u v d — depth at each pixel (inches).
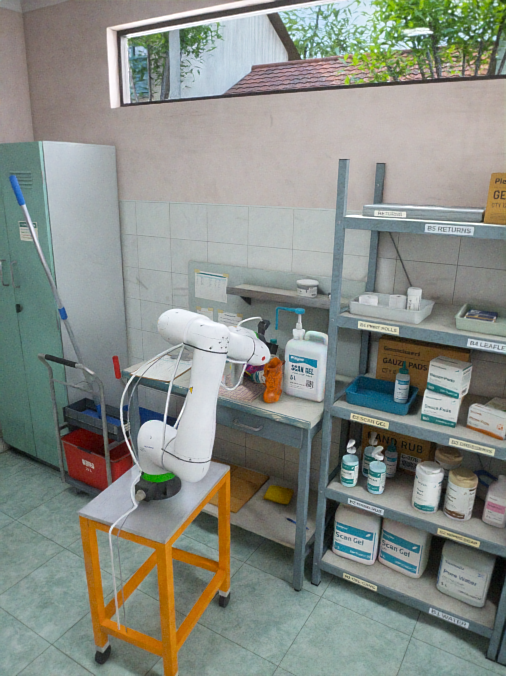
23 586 87.94
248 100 91.62
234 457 115.84
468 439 68.76
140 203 111.14
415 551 82.15
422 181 79.71
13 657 74.50
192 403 61.93
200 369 61.12
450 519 75.66
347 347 93.13
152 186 108.25
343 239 71.22
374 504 79.07
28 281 106.68
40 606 83.87
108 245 113.57
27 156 96.92
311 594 87.55
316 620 82.26
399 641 78.42
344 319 73.60
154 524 63.76
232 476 107.92
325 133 85.83
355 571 85.48
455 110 74.64
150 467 67.59
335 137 85.12
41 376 113.04
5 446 131.75
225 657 75.51
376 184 81.98
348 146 84.37
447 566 78.99
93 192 107.34
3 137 117.21
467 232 61.94
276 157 91.66
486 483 80.05
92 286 111.65
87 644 77.12
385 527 84.83
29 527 103.08
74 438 112.81
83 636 78.49
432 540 93.03
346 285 90.13
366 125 81.96
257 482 105.91
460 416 75.57
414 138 78.66
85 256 108.52
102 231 111.36
